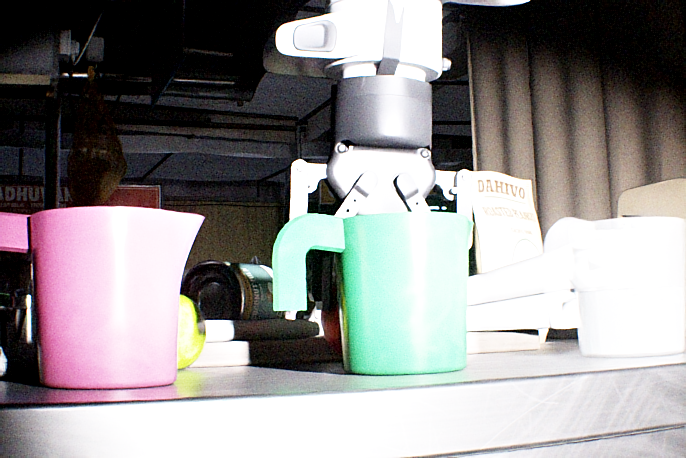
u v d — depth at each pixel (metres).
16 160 8.613
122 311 0.467
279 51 0.604
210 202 10.456
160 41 2.795
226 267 0.817
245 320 0.763
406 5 0.614
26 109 6.303
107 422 0.394
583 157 1.641
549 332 1.163
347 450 0.436
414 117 0.621
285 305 0.530
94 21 2.976
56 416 0.385
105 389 0.467
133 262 0.472
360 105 0.617
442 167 9.802
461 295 0.554
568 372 0.494
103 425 0.393
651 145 1.477
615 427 0.498
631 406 0.504
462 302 0.555
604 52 1.595
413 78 0.622
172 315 0.496
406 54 0.612
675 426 0.517
